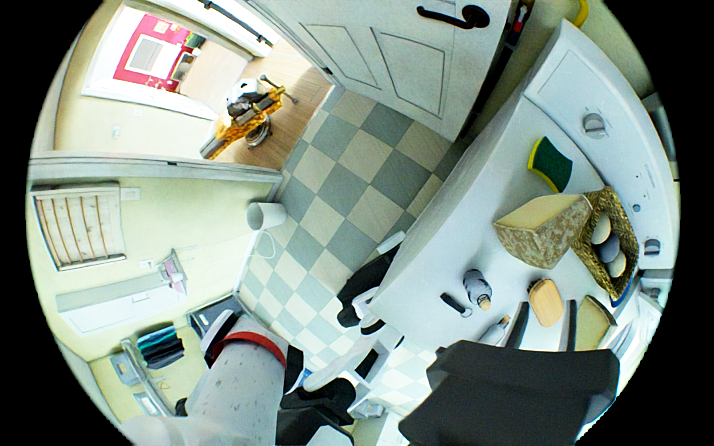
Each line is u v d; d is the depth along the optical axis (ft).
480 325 0.877
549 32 0.355
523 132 0.737
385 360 1.656
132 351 1.526
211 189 3.229
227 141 4.887
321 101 4.538
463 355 0.217
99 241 1.075
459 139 3.408
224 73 6.609
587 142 0.459
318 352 5.174
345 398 1.134
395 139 3.921
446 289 0.968
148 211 2.051
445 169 3.577
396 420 3.667
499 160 0.820
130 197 1.589
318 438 0.536
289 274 5.261
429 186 3.727
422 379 3.867
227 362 0.312
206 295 4.912
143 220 2.000
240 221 4.637
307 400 1.132
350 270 4.507
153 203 2.100
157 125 4.140
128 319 1.593
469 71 1.242
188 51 8.429
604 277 0.318
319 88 4.543
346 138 4.339
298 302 5.236
